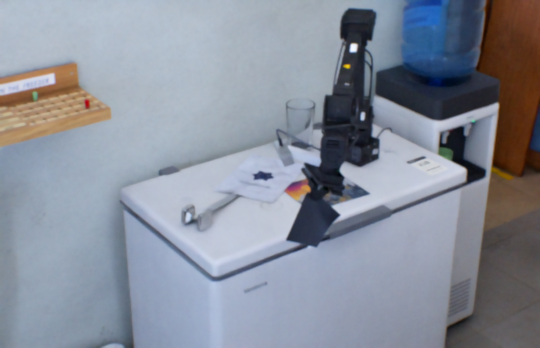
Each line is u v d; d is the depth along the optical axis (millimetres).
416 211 2671
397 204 2599
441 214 2750
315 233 2196
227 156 2806
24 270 2632
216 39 2741
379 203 2553
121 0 2501
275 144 2084
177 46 2666
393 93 3063
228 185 2628
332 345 2664
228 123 2888
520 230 4096
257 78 2892
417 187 2634
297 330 2544
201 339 2426
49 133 2287
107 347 2877
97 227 2731
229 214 2477
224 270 2282
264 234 2382
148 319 2694
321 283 2532
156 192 2589
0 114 2321
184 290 2433
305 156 2072
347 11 2446
